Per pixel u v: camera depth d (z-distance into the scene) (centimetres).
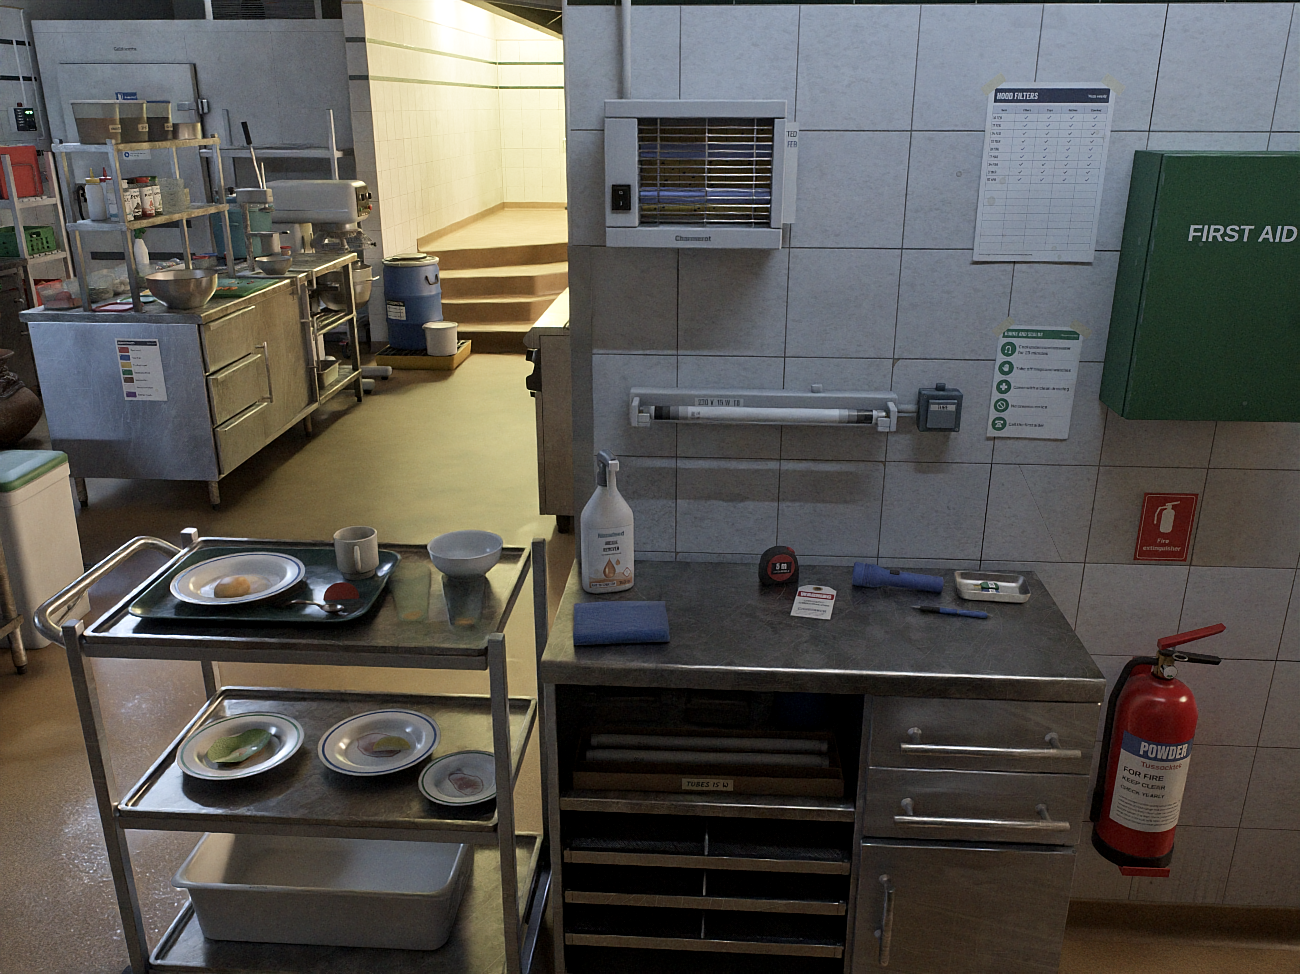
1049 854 179.8
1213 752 220.7
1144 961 229.5
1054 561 208.9
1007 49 178.9
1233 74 178.0
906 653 176.2
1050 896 182.6
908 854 181.6
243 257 606.0
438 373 731.5
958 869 182.0
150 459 472.3
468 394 678.5
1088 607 211.7
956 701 171.2
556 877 190.5
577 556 214.9
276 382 534.1
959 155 185.0
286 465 544.5
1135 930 235.9
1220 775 222.4
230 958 200.8
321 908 199.4
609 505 192.5
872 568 198.6
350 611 185.3
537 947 233.1
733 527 210.9
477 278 830.4
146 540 210.4
